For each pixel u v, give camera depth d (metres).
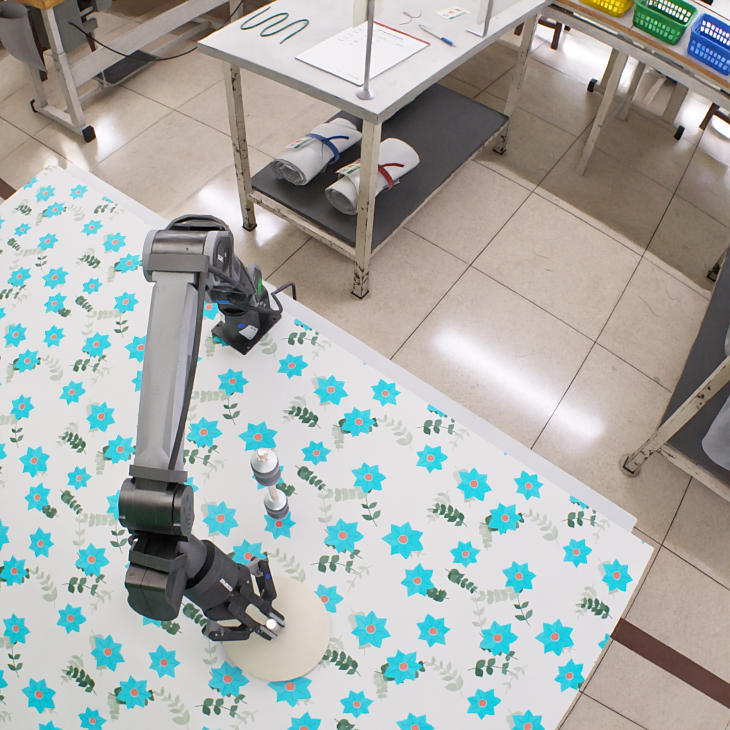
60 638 0.770
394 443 0.969
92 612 0.798
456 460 0.960
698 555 1.611
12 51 1.964
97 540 0.854
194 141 2.367
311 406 0.993
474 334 1.955
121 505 0.594
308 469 0.939
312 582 0.851
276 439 0.960
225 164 2.298
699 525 1.660
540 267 2.117
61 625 0.781
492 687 0.783
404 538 0.893
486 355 1.918
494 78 2.726
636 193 2.375
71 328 1.040
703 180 2.483
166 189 2.218
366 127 1.414
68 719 0.709
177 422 0.619
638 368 1.931
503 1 1.489
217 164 2.296
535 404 1.841
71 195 1.212
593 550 0.893
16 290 1.078
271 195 1.943
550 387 1.874
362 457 0.954
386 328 1.947
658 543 1.631
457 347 1.927
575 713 1.380
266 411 0.983
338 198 1.907
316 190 1.963
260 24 1.499
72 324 1.045
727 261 1.950
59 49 1.965
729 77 1.659
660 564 1.597
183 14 2.412
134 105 2.499
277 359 1.032
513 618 0.837
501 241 2.166
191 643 0.791
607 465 1.751
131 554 0.594
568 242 2.190
